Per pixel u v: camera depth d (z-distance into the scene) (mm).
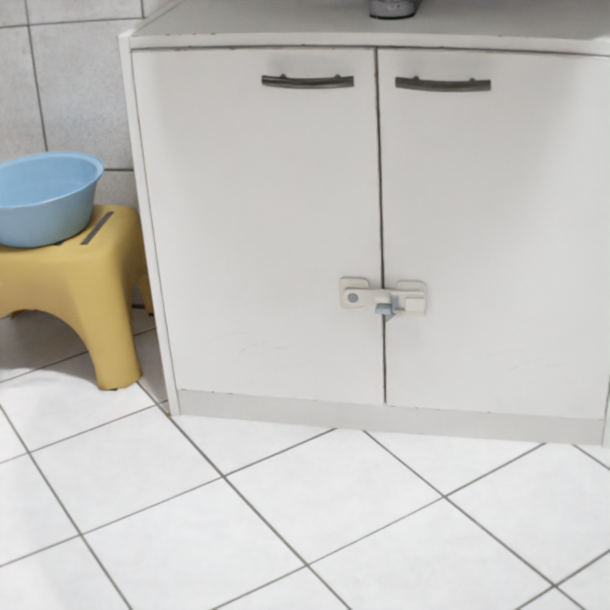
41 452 1338
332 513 1201
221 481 1268
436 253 1181
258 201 1198
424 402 1292
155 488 1261
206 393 1375
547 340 1206
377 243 1192
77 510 1226
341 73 1094
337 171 1156
